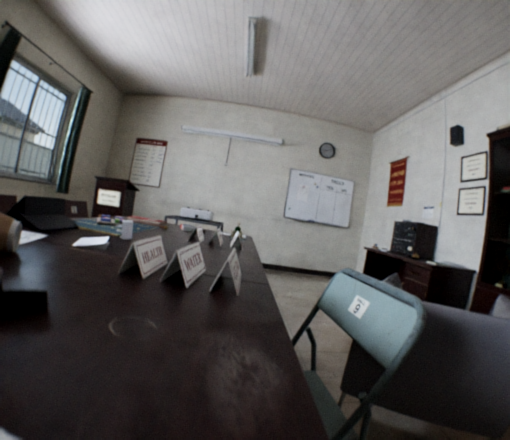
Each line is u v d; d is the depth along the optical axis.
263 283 0.664
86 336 0.245
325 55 2.705
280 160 4.696
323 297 0.855
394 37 2.049
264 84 3.740
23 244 0.519
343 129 4.746
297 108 4.452
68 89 2.854
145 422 0.151
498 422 0.471
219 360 0.269
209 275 0.655
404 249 2.836
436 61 2.166
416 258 2.298
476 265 2.002
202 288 0.532
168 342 0.285
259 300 0.516
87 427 0.125
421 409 0.662
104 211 3.285
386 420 0.999
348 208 4.788
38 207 0.773
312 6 1.922
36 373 0.154
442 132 2.705
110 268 0.530
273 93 4.009
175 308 0.396
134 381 0.197
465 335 0.623
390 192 3.938
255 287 0.611
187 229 1.696
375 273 3.306
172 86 4.113
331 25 2.143
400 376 0.731
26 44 1.750
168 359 0.249
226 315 0.409
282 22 2.242
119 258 0.639
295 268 4.779
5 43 1.411
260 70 3.331
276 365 0.276
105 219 1.251
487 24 1.317
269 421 0.180
